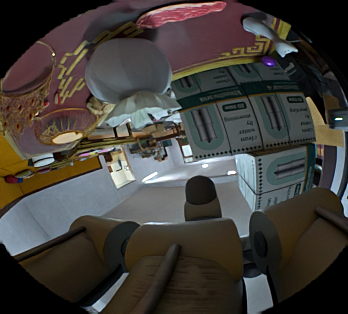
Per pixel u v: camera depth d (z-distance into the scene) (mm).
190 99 381
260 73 245
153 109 158
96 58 58
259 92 266
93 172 3193
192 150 443
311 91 213
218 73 337
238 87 297
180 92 429
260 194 309
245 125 339
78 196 2485
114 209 3319
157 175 6523
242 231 1381
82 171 2748
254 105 296
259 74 249
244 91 299
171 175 6469
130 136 1750
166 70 103
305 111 195
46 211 1372
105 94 99
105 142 1293
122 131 2755
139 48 72
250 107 310
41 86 61
